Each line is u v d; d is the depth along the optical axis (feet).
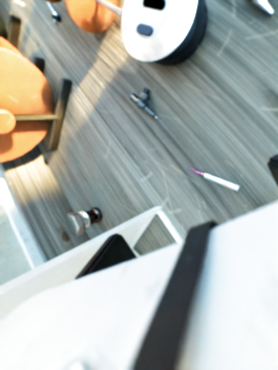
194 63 0.619
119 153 0.945
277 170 0.234
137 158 0.879
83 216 1.056
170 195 0.811
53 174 1.460
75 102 1.083
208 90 0.614
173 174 0.778
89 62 0.938
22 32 1.324
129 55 0.776
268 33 0.476
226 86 0.576
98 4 0.681
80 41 0.946
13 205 1.261
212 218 0.712
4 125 0.908
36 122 1.121
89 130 1.054
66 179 1.341
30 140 1.173
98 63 0.899
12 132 1.051
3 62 0.806
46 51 1.173
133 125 0.850
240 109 0.567
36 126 1.139
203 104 0.637
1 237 1.166
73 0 0.631
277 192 0.553
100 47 0.868
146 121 0.802
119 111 0.883
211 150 0.658
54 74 1.167
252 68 0.518
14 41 1.376
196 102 0.650
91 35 0.887
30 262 1.141
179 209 0.798
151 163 0.836
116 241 0.347
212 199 0.696
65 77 1.097
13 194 1.201
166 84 0.704
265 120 0.531
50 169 1.474
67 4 0.634
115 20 0.777
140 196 0.921
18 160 1.352
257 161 0.571
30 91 0.972
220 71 0.575
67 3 0.630
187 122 0.689
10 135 1.053
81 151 1.147
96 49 0.887
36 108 1.062
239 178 0.618
